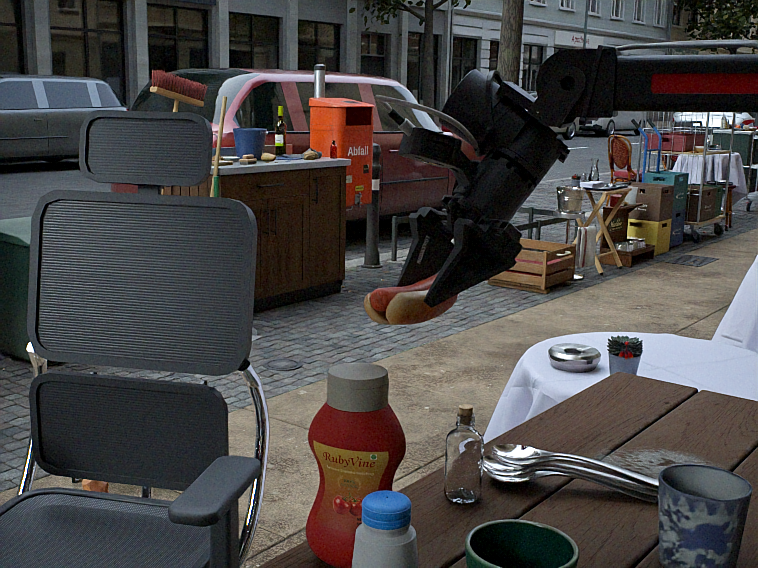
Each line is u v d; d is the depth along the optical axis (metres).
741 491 0.825
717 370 2.057
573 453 1.088
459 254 0.807
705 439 1.143
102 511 1.935
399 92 8.417
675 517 0.802
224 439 1.854
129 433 1.907
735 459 1.082
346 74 8.088
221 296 1.873
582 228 6.626
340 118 6.151
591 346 2.231
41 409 1.943
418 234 0.903
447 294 0.822
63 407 1.930
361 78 8.065
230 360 1.873
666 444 1.123
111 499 1.967
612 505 0.953
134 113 1.895
